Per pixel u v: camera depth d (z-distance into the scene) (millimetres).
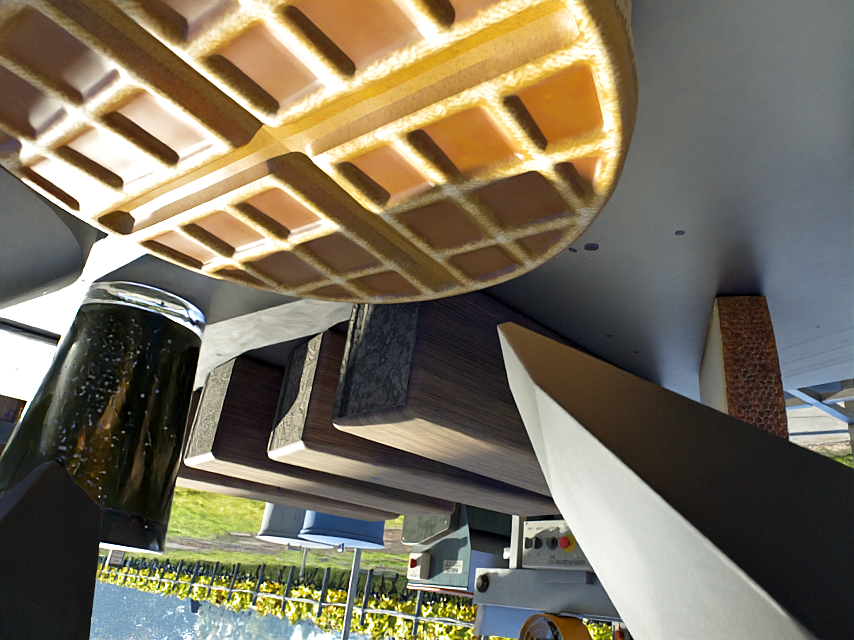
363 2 121
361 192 175
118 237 215
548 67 128
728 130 191
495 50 130
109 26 136
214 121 157
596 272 275
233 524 11162
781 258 249
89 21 134
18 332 428
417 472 369
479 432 276
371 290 233
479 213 177
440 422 264
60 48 141
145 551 334
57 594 65
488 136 151
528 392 62
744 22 157
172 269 321
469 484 386
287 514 4480
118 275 335
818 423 2986
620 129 141
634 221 238
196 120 155
